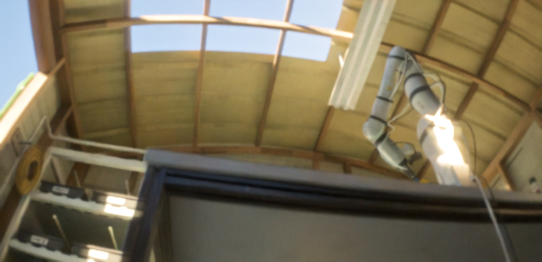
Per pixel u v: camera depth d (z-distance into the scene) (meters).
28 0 1.601
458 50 2.515
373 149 3.342
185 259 1.012
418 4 2.375
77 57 2.259
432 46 2.563
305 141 3.350
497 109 2.644
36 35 1.755
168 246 0.880
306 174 0.772
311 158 3.291
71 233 1.933
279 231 0.894
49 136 2.032
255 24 2.352
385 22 2.074
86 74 2.384
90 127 2.703
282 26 2.387
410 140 3.173
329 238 0.915
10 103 1.702
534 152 2.365
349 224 0.871
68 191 1.814
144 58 2.484
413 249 0.964
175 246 0.962
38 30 1.734
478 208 0.801
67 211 1.794
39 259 1.526
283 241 0.926
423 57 2.493
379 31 2.125
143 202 0.662
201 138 3.184
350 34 2.502
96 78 2.439
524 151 2.498
